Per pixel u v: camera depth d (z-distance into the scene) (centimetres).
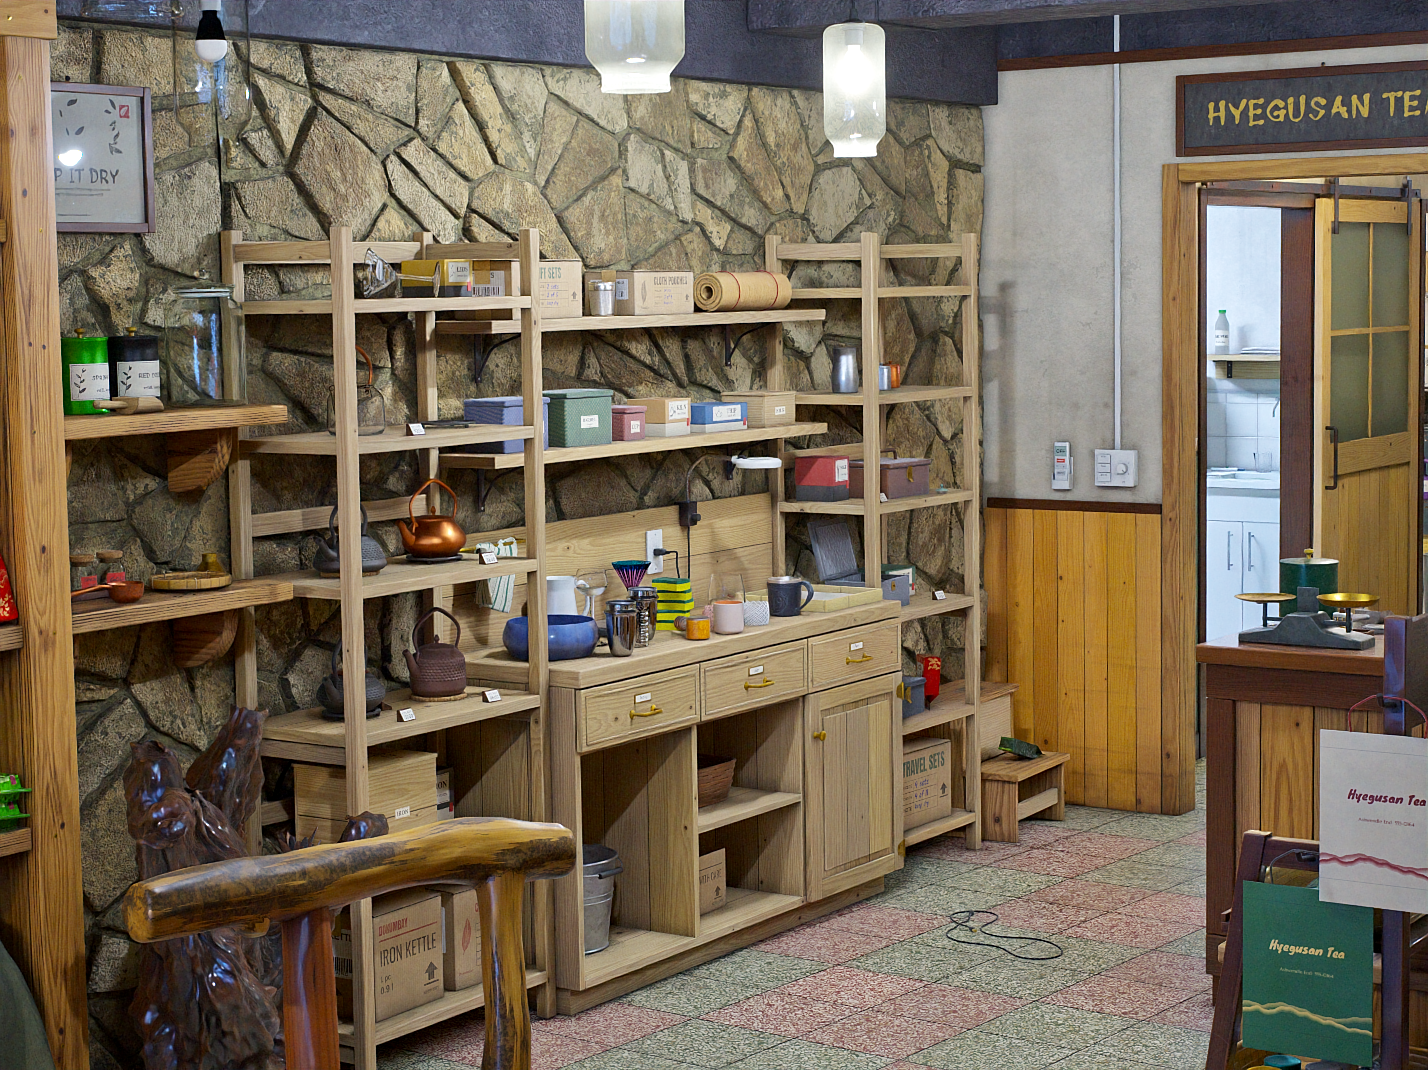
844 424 815.7
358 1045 585.2
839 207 809.0
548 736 634.9
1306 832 620.7
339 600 627.9
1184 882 770.8
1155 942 702.4
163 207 575.9
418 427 597.2
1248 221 1162.9
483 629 668.4
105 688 567.2
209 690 593.6
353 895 363.7
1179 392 852.3
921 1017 635.1
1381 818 355.9
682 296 704.4
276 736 591.5
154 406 542.6
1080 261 868.2
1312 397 1044.9
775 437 742.2
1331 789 359.6
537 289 624.4
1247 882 368.3
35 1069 507.4
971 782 817.4
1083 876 780.7
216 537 593.4
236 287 587.6
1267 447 1166.0
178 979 510.4
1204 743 968.3
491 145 668.3
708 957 691.0
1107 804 879.0
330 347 620.4
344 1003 599.8
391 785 597.9
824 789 724.9
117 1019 574.2
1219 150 835.2
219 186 589.1
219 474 573.5
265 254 581.3
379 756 608.3
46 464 509.8
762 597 742.1
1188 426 858.3
